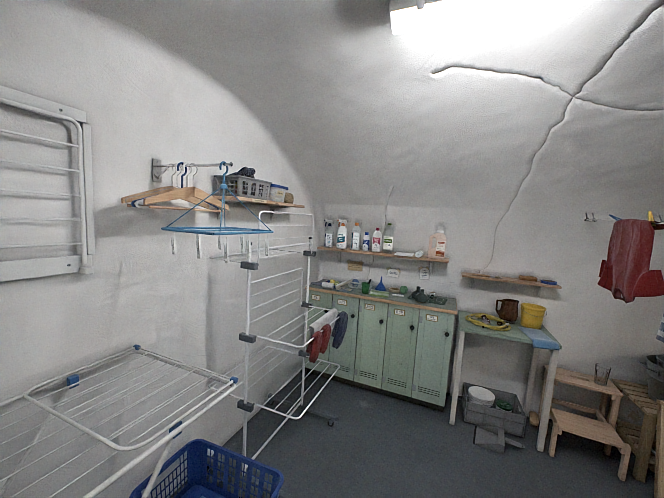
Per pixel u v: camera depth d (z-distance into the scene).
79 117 0.977
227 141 1.639
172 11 0.979
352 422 2.135
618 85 1.158
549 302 2.236
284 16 0.986
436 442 1.990
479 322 2.129
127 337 1.221
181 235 1.418
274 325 2.301
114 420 1.205
